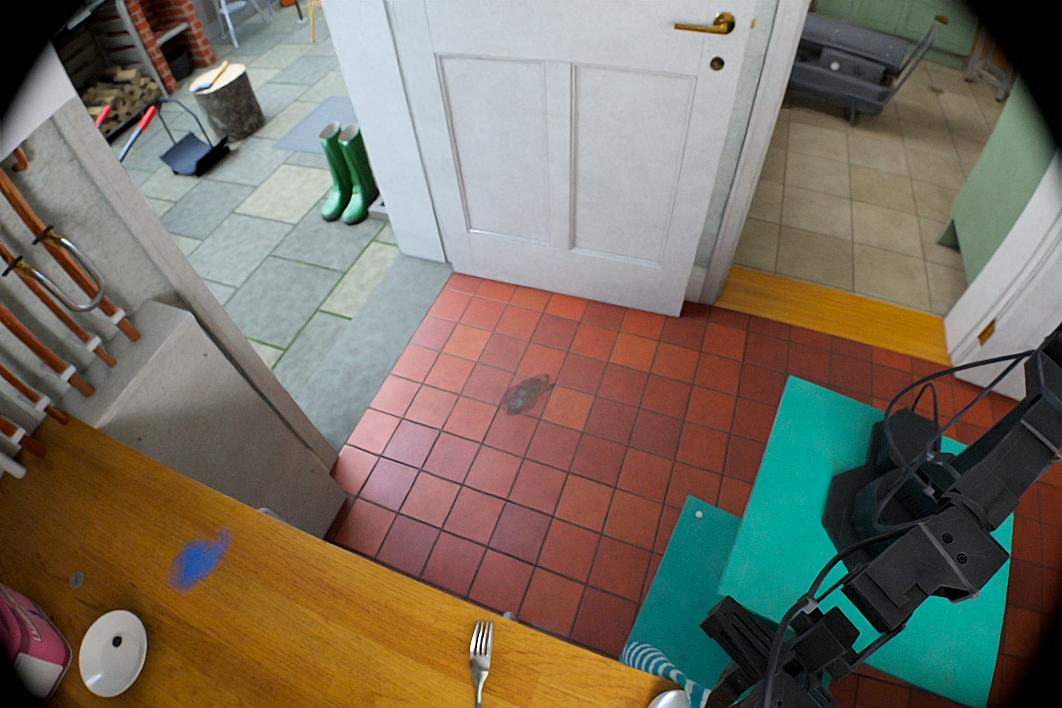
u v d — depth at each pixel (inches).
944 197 92.26
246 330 83.34
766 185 96.05
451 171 70.15
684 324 77.72
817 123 108.50
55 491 28.31
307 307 85.27
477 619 23.28
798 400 34.60
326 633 23.25
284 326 83.18
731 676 16.45
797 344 74.21
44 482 28.71
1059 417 14.36
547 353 76.33
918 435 30.10
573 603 56.31
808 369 71.60
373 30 58.21
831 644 13.94
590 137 59.76
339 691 21.78
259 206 103.45
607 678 21.51
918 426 30.45
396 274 88.13
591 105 56.48
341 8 57.04
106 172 31.08
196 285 41.00
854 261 83.24
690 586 55.94
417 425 70.72
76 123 27.96
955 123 108.50
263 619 23.72
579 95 55.98
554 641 22.53
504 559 59.58
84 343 31.38
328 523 62.67
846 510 29.65
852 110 103.91
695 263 74.98
